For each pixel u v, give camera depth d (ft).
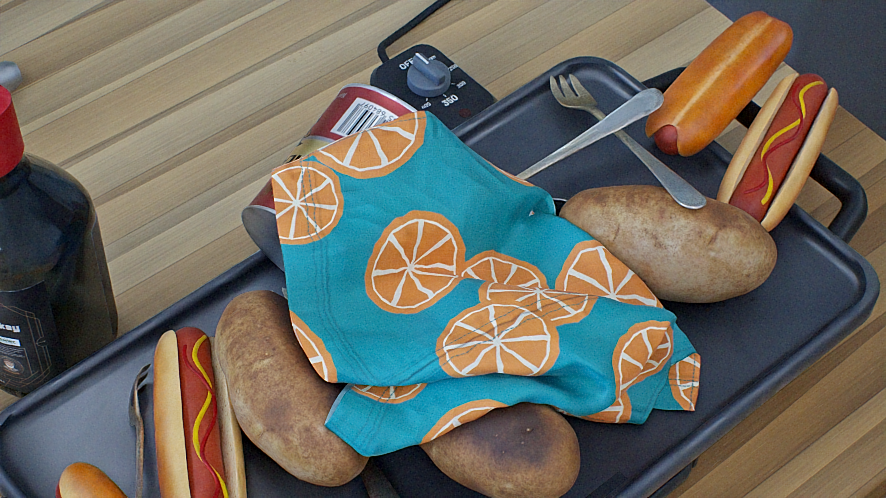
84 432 3.071
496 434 2.866
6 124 2.852
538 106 3.635
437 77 3.655
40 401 3.082
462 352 2.908
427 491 3.016
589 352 2.918
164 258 3.571
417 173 3.097
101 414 3.097
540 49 4.013
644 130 3.600
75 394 3.120
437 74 3.658
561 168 3.523
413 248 3.082
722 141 3.842
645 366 3.131
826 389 3.413
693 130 3.442
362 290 3.031
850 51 6.829
